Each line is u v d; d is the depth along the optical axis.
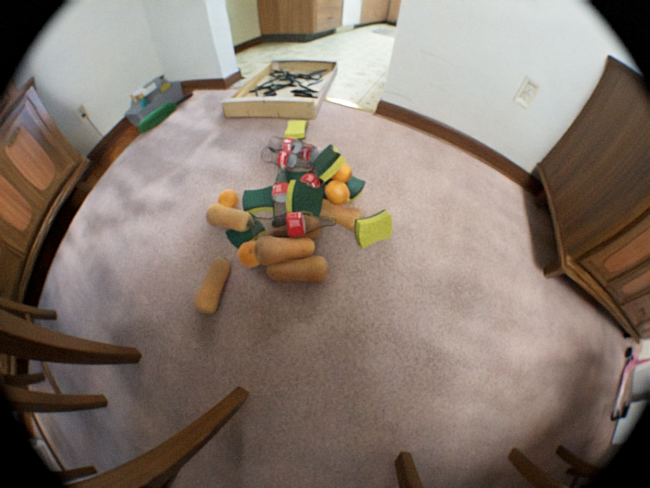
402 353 0.400
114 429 0.230
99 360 0.220
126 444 0.218
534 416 0.279
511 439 0.263
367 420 0.337
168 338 0.387
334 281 0.467
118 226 0.511
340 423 0.334
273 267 0.427
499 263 0.494
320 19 1.157
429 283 0.469
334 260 0.488
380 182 0.594
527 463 0.157
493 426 0.297
